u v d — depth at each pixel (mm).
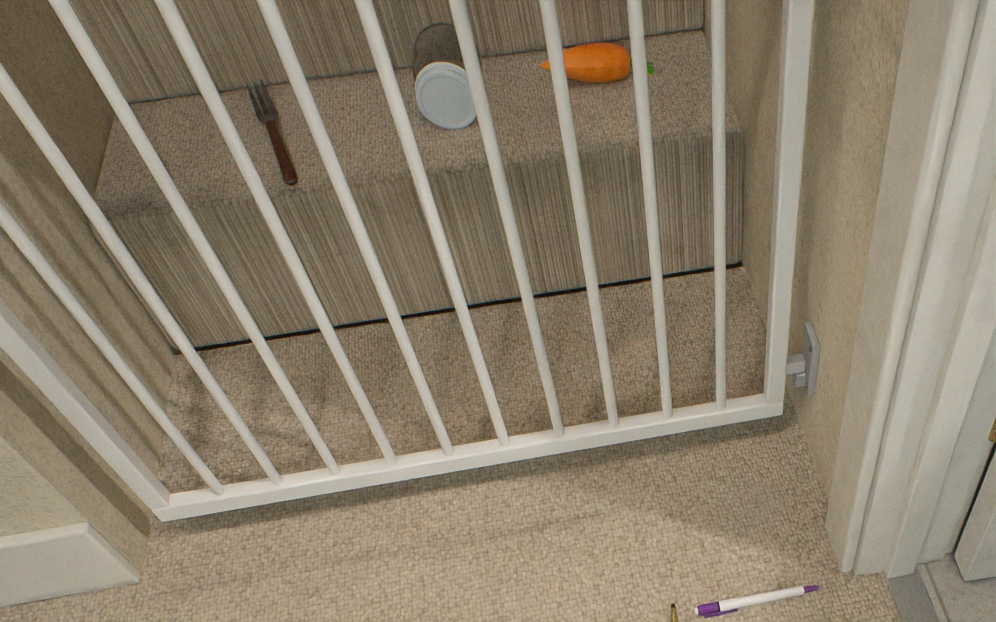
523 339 1138
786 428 1050
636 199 1087
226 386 1104
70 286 926
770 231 1020
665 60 1124
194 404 1089
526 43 1125
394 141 1042
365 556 965
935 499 825
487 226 1075
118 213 981
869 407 737
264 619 925
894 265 622
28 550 874
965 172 547
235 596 941
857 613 916
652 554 959
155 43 1041
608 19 1121
